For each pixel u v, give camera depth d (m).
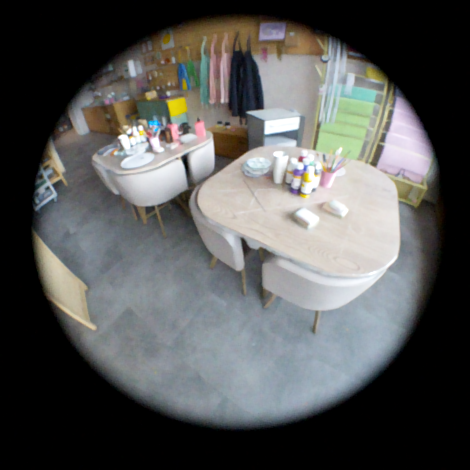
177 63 2.928
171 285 1.427
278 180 1.049
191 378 0.966
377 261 0.643
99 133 5.325
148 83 3.571
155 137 1.596
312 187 0.955
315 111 2.307
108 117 4.464
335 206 0.824
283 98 2.434
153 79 3.424
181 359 1.044
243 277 1.260
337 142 2.268
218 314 1.250
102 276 1.497
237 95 2.690
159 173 1.384
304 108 2.363
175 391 0.910
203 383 0.947
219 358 1.047
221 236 0.851
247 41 2.080
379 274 0.641
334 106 2.041
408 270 1.382
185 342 1.119
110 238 1.838
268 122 1.696
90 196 2.487
